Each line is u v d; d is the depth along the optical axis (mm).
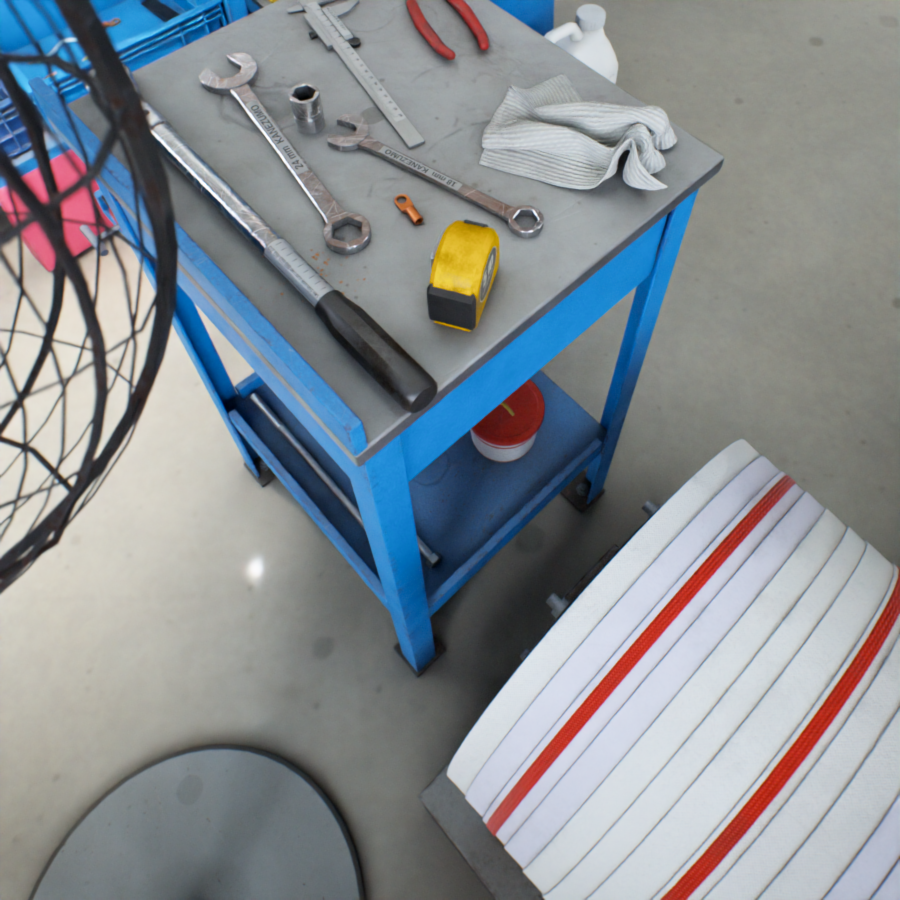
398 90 803
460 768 732
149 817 1097
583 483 1397
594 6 1554
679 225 818
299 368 574
